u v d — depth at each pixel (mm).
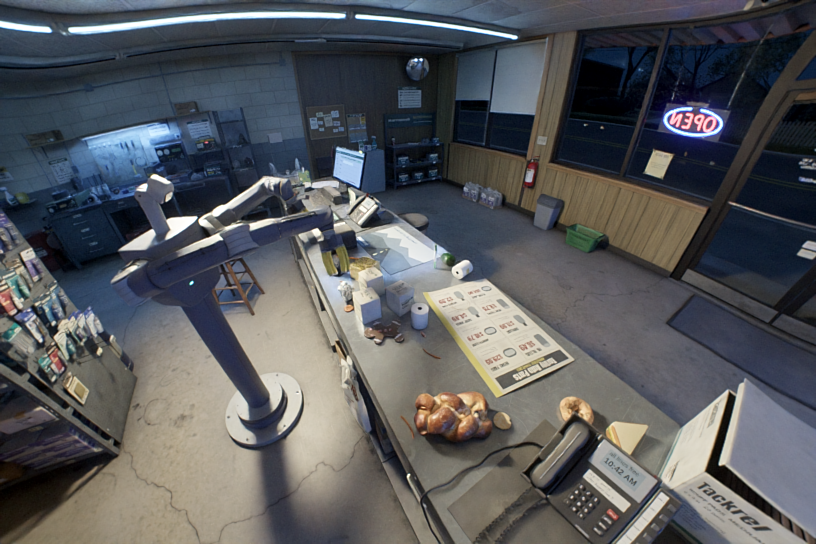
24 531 1009
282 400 1677
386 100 5135
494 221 4251
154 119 3368
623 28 2456
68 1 1259
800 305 1836
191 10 1726
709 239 2408
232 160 4400
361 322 1041
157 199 846
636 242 3052
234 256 808
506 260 3252
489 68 4225
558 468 515
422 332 976
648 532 394
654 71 2368
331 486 1348
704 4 1626
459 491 563
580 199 3558
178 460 1407
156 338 2264
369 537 1150
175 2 1589
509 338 938
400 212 4668
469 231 3960
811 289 1761
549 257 3285
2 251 963
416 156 6093
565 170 3616
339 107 4796
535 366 833
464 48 4463
